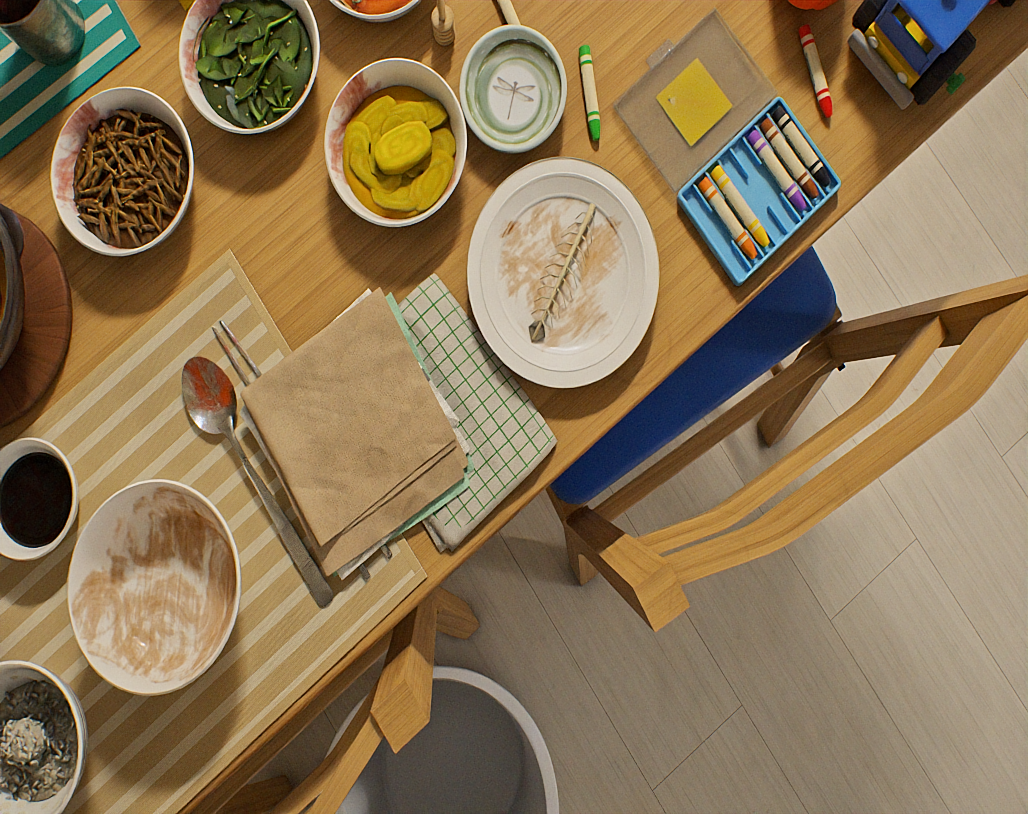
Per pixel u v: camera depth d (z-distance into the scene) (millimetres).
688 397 1071
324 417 762
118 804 743
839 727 1468
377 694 700
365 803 1257
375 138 784
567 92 809
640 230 777
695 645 1482
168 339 784
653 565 691
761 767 1461
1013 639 1482
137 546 753
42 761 724
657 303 788
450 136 787
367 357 766
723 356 1075
